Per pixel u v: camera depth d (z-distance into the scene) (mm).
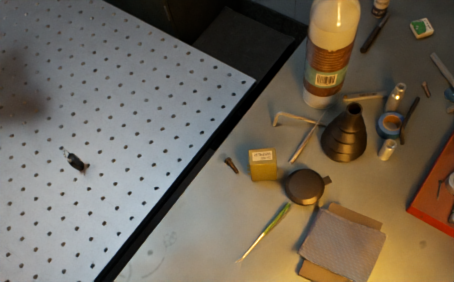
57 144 870
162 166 834
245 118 648
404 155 606
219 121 864
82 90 917
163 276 564
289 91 661
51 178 840
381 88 652
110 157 849
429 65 662
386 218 573
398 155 607
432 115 628
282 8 1484
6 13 1020
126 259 1388
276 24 1571
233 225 584
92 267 776
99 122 883
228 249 572
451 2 706
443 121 623
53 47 969
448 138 608
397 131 601
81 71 937
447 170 592
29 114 903
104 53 952
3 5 1031
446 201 575
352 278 519
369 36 676
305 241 546
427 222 562
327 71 547
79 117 891
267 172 575
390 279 542
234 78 902
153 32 966
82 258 773
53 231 797
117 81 920
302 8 1424
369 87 654
